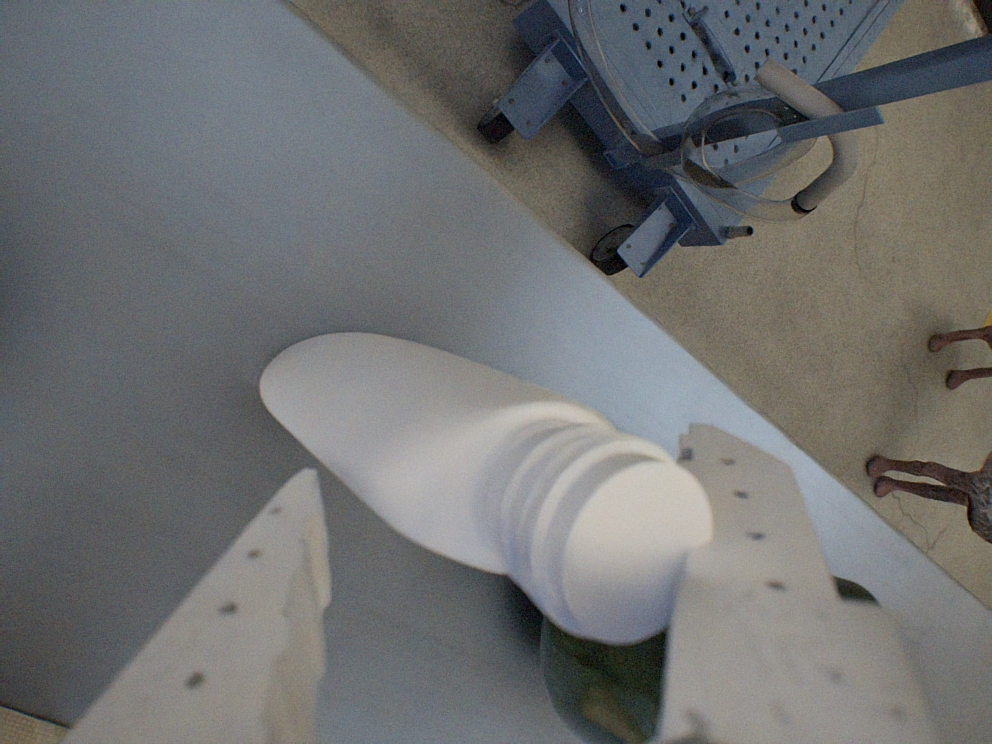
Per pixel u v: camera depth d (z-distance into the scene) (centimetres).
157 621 17.6
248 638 6.7
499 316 21.2
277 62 17.2
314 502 9.2
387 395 10.7
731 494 8.8
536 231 21.4
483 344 21.1
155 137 16.2
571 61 103.1
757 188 120.0
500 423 8.9
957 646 37.5
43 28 14.9
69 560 16.5
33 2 14.8
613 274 121.3
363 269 19.0
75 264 15.8
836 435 169.0
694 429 10.9
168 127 16.3
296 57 17.4
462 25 109.3
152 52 15.9
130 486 16.9
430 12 106.6
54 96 15.1
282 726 6.4
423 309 20.0
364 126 18.5
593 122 113.1
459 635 22.1
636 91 105.2
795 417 160.7
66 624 16.7
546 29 101.3
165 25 16.0
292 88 17.5
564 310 22.3
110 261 16.1
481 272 20.7
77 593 16.7
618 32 102.8
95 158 15.7
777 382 156.1
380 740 21.2
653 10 105.3
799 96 70.6
